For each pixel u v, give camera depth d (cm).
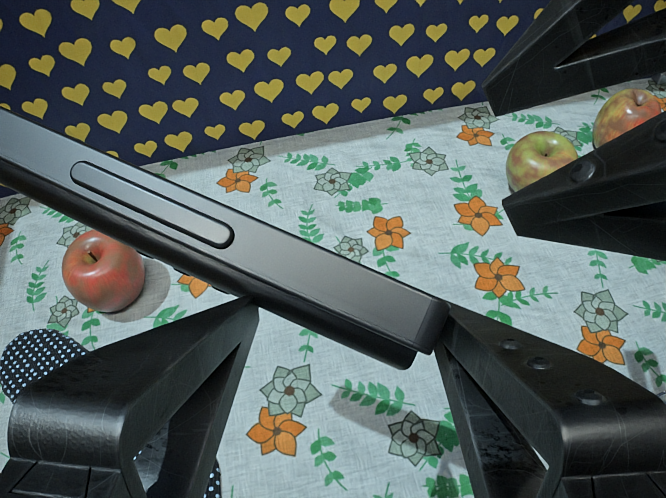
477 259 48.6
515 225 9.6
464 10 52.6
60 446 6.8
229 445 38.5
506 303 45.4
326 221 52.4
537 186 8.7
